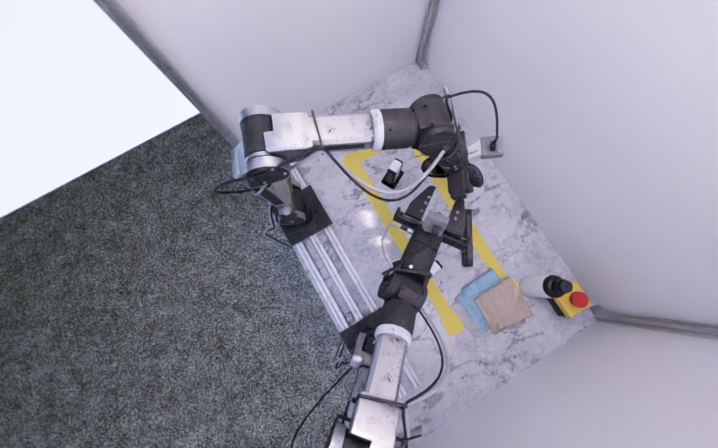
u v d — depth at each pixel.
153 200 1.671
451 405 0.766
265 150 0.400
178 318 1.557
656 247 0.565
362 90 0.927
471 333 0.796
